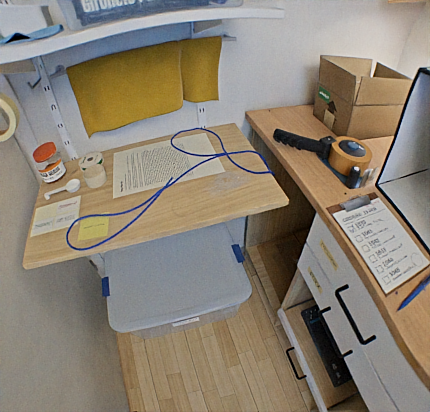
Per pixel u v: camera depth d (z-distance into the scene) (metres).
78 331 0.756
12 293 0.468
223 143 0.772
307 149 0.638
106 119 0.647
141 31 0.572
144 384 0.974
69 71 0.524
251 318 1.195
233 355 1.074
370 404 0.433
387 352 0.371
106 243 0.535
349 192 0.559
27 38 0.366
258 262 1.300
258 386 0.965
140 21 0.335
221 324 1.181
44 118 0.642
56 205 0.620
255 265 1.289
